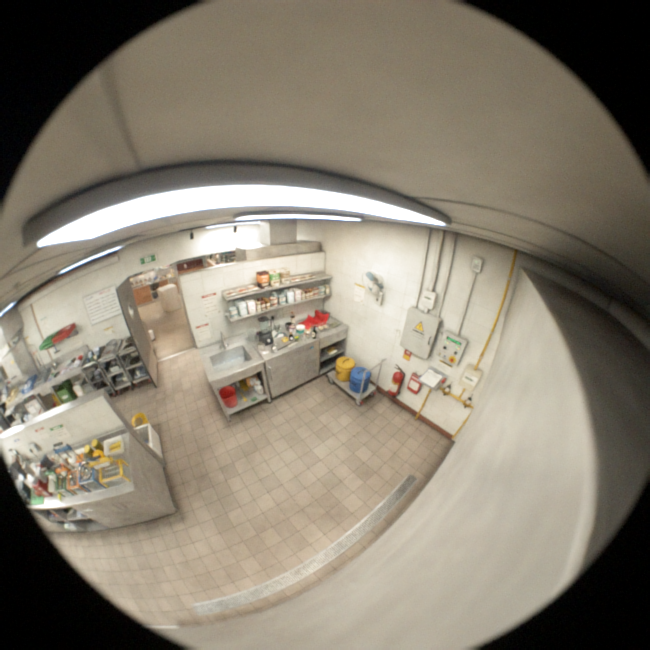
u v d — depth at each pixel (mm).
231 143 139
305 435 2609
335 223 3065
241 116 91
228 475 1908
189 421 2500
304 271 3354
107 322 2480
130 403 2430
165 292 5498
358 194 353
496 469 122
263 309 2835
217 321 2674
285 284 2917
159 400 2700
